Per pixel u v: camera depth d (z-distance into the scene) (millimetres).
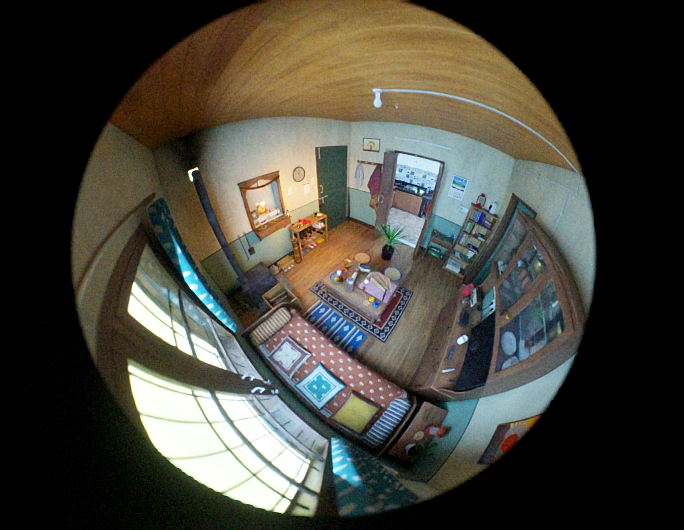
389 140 2466
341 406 963
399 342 1860
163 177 903
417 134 2044
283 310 1650
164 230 488
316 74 513
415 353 1701
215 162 1370
